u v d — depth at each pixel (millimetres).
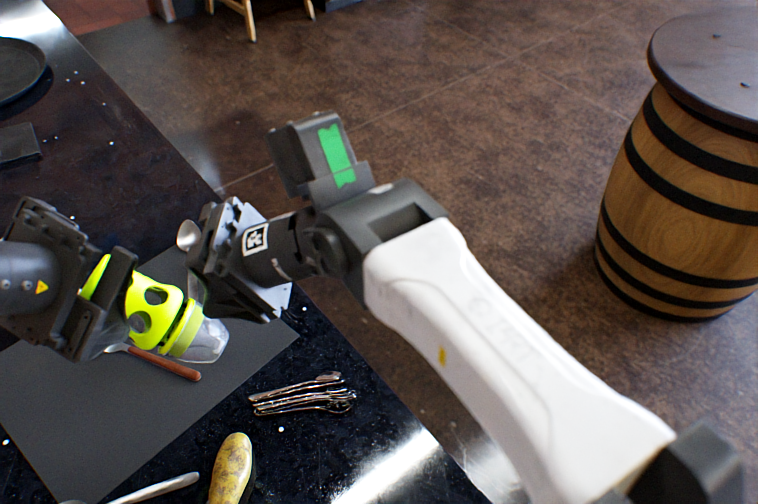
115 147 1216
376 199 388
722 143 1684
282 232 466
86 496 731
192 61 3541
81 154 1199
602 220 2240
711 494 259
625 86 3373
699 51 1777
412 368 2090
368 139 3022
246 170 2844
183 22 3878
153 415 804
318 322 915
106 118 1286
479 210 2658
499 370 300
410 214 384
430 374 2073
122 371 851
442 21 3918
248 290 484
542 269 2416
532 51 3648
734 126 1571
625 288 2230
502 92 3330
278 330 901
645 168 1905
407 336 366
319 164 422
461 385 331
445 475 752
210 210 494
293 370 856
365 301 387
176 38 3731
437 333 330
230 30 3811
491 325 317
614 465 264
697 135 1726
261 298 493
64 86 1371
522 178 2814
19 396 824
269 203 2683
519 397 290
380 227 375
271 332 898
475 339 313
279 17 3942
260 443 780
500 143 3003
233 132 3055
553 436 273
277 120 3132
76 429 791
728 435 1930
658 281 2077
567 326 2220
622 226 2082
